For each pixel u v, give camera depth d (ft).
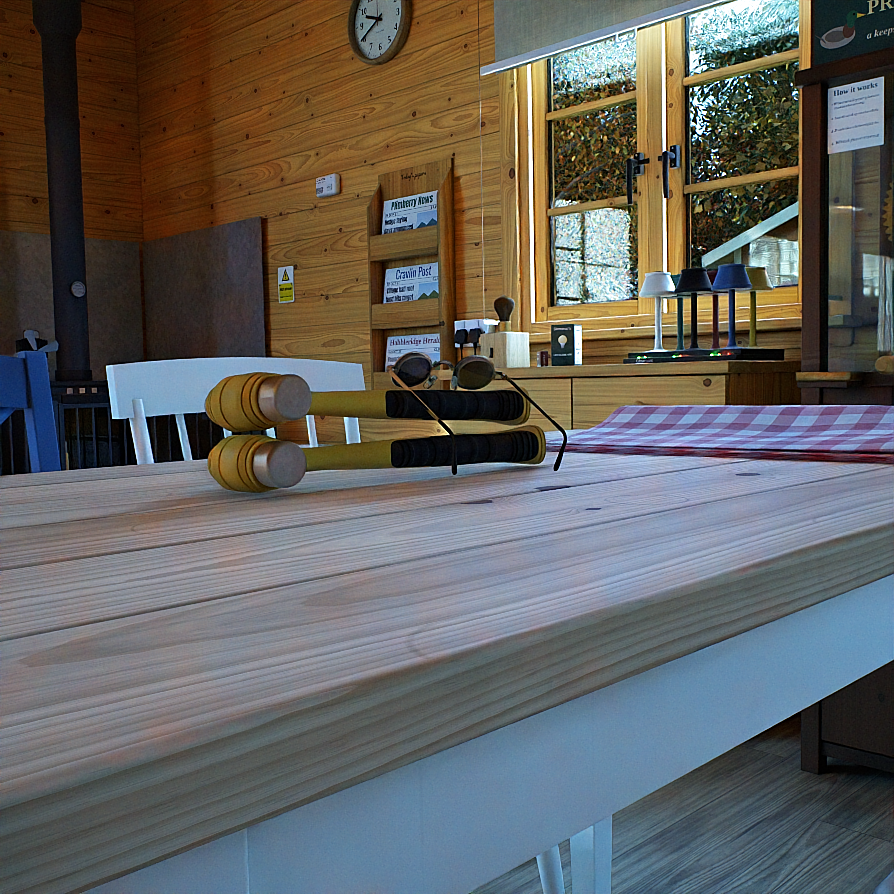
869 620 2.099
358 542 1.643
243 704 0.821
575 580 1.295
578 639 1.092
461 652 0.969
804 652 1.885
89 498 2.380
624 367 7.901
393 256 11.314
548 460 3.201
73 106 13.027
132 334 15.411
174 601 1.221
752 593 1.370
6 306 14.064
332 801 1.078
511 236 10.304
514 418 2.966
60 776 0.684
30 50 14.277
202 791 0.761
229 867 0.956
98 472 3.110
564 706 1.364
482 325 10.562
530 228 10.197
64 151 12.966
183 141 14.627
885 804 6.393
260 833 1.012
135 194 15.472
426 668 0.930
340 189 12.238
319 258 12.603
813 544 1.529
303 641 1.018
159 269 15.141
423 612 1.134
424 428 11.467
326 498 2.270
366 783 1.112
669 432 3.713
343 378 5.574
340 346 12.422
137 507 2.180
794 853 5.767
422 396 2.726
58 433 11.270
